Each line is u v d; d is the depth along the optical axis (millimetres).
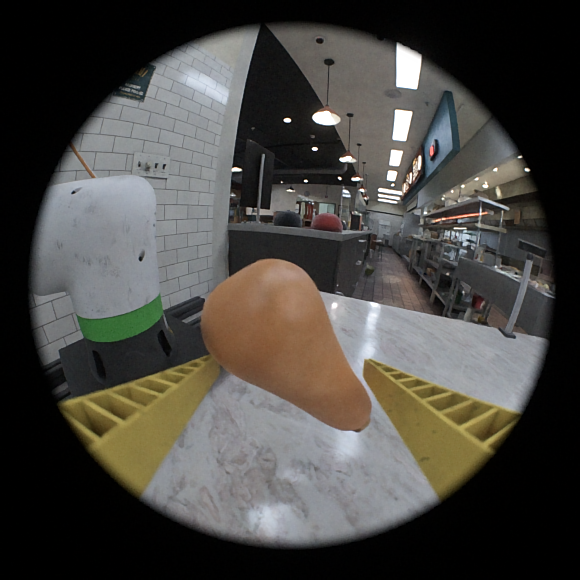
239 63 781
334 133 3340
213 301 83
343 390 88
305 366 81
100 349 152
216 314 79
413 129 2354
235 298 79
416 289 3388
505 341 358
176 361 240
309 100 2190
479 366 283
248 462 150
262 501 108
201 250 1119
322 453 168
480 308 1913
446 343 384
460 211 2559
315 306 89
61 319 404
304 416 220
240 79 873
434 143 1864
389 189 7688
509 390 192
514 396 173
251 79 1649
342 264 1170
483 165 1631
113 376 159
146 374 188
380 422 206
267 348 75
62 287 120
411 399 57
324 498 113
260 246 1224
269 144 4305
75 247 111
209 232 1145
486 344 359
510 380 214
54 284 108
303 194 9755
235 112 987
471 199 1673
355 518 87
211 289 1270
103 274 139
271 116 2798
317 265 1107
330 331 94
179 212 902
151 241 196
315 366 83
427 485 103
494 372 253
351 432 195
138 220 164
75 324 468
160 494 86
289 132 3519
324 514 96
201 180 970
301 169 5853
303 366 80
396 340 405
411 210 9345
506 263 3316
